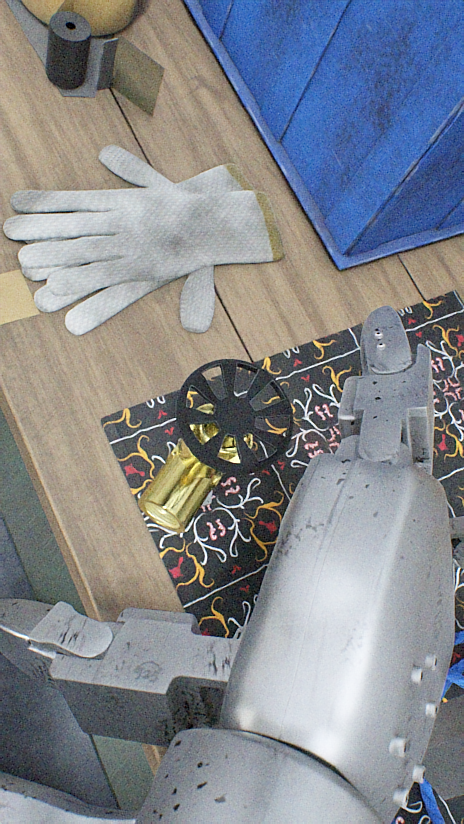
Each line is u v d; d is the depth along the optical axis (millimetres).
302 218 636
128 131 616
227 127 652
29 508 1104
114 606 458
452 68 456
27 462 501
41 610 212
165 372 534
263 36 618
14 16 629
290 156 640
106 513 480
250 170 640
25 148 577
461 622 523
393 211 570
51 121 595
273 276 600
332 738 146
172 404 524
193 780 139
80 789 1150
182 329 554
